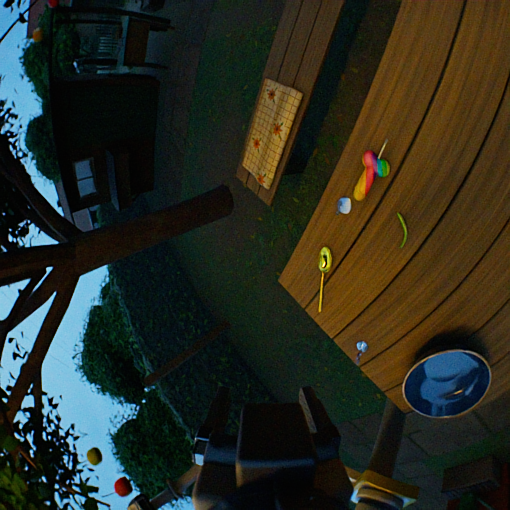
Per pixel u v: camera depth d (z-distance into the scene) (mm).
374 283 402
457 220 239
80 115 1787
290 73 693
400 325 365
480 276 209
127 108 2329
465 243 232
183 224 1506
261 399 2226
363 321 441
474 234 214
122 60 1717
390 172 326
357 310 449
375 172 327
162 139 2798
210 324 2831
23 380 347
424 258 305
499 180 157
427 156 262
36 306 678
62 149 1794
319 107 1044
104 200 2840
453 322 261
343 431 1508
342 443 1560
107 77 1940
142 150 2977
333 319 512
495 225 176
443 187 251
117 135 2443
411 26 194
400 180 314
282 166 857
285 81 721
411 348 346
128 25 1430
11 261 403
